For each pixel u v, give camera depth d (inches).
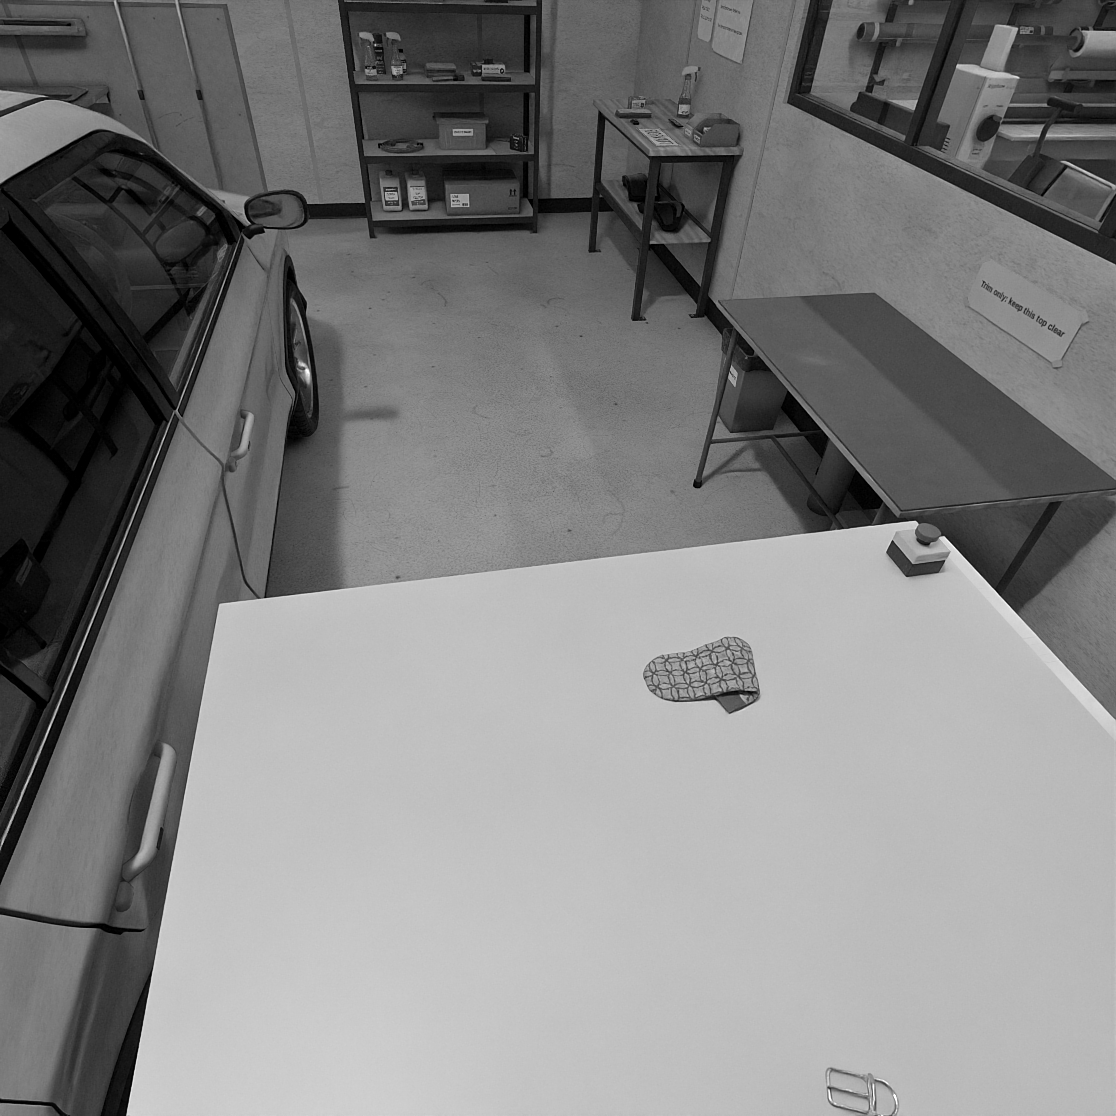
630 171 208.37
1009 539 85.56
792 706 41.28
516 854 34.32
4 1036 28.23
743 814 36.23
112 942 35.69
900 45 203.44
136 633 43.53
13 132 50.02
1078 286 73.39
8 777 32.88
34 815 32.66
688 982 30.47
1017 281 80.45
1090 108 165.64
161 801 39.93
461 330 155.26
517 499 111.98
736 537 106.96
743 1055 28.59
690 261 171.77
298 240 192.09
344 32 163.43
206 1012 29.07
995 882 34.09
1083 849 35.46
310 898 32.50
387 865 33.72
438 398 133.81
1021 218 80.21
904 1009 29.99
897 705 41.58
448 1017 29.22
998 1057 28.83
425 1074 27.78
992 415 77.76
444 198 203.99
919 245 95.30
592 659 43.35
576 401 134.69
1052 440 74.39
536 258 188.20
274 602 45.95
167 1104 26.83
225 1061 27.87
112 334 50.69
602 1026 29.17
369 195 203.42
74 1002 31.20
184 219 90.05
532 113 197.57
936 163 91.83
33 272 47.37
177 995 29.48
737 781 37.60
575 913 32.40
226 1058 27.94
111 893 34.91
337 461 117.87
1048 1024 29.76
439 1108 27.01
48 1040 29.59
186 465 56.01
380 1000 29.59
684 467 119.93
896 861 34.69
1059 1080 28.33
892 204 99.66
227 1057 27.97
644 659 43.49
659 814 36.08
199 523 54.35
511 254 189.73
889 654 44.44
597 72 193.83
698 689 41.51
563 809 36.10
